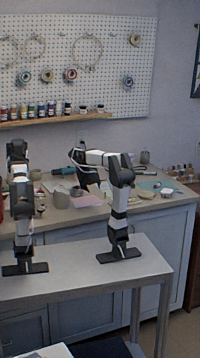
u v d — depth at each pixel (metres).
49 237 2.130
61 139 2.564
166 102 2.873
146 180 2.661
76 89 2.427
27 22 2.064
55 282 1.801
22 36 2.088
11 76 2.163
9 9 2.002
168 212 2.514
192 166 3.270
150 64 2.624
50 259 1.938
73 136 2.602
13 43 2.079
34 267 1.852
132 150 2.901
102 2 2.279
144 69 2.618
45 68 2.255
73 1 2.180
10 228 1.989
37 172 2.449
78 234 2.233
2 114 2.180
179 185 2.658
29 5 2.053
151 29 2.505
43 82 2.289
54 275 1.841
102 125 2.682
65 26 2.198
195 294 3.042
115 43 2.421
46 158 2.564
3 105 2.216
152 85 2.748
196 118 3.080
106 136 2.737
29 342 2.360
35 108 2.336
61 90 2.376
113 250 1.994
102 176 2.634
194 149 3.204
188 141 3.138
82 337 2.571
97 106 2.559
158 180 2.678
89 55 2.368
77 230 2.210
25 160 1.774
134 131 2.839
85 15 2.229
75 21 2.215
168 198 2.475
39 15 2.082
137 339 2.553
